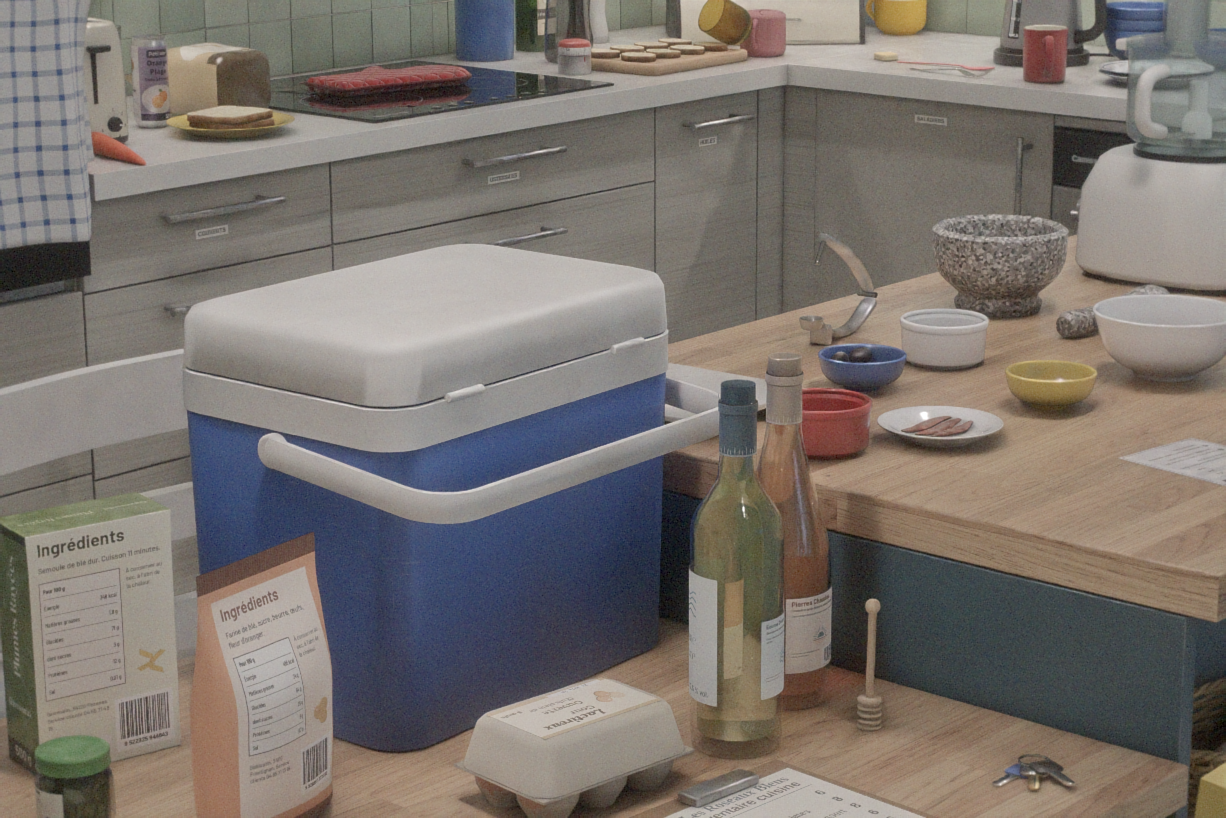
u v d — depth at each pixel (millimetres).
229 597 1938
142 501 2142
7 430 2501
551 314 2197
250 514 2187
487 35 5121
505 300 2210
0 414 2491
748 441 2093
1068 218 4772
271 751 1955
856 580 2318
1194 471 2355
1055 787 2079
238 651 1937
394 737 2149
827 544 2332
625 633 2349
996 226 3040
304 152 4207
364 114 4433
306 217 4286
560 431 2226
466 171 4543
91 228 3969
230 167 4098
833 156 5109
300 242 4286
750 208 5143
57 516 2103
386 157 4397
